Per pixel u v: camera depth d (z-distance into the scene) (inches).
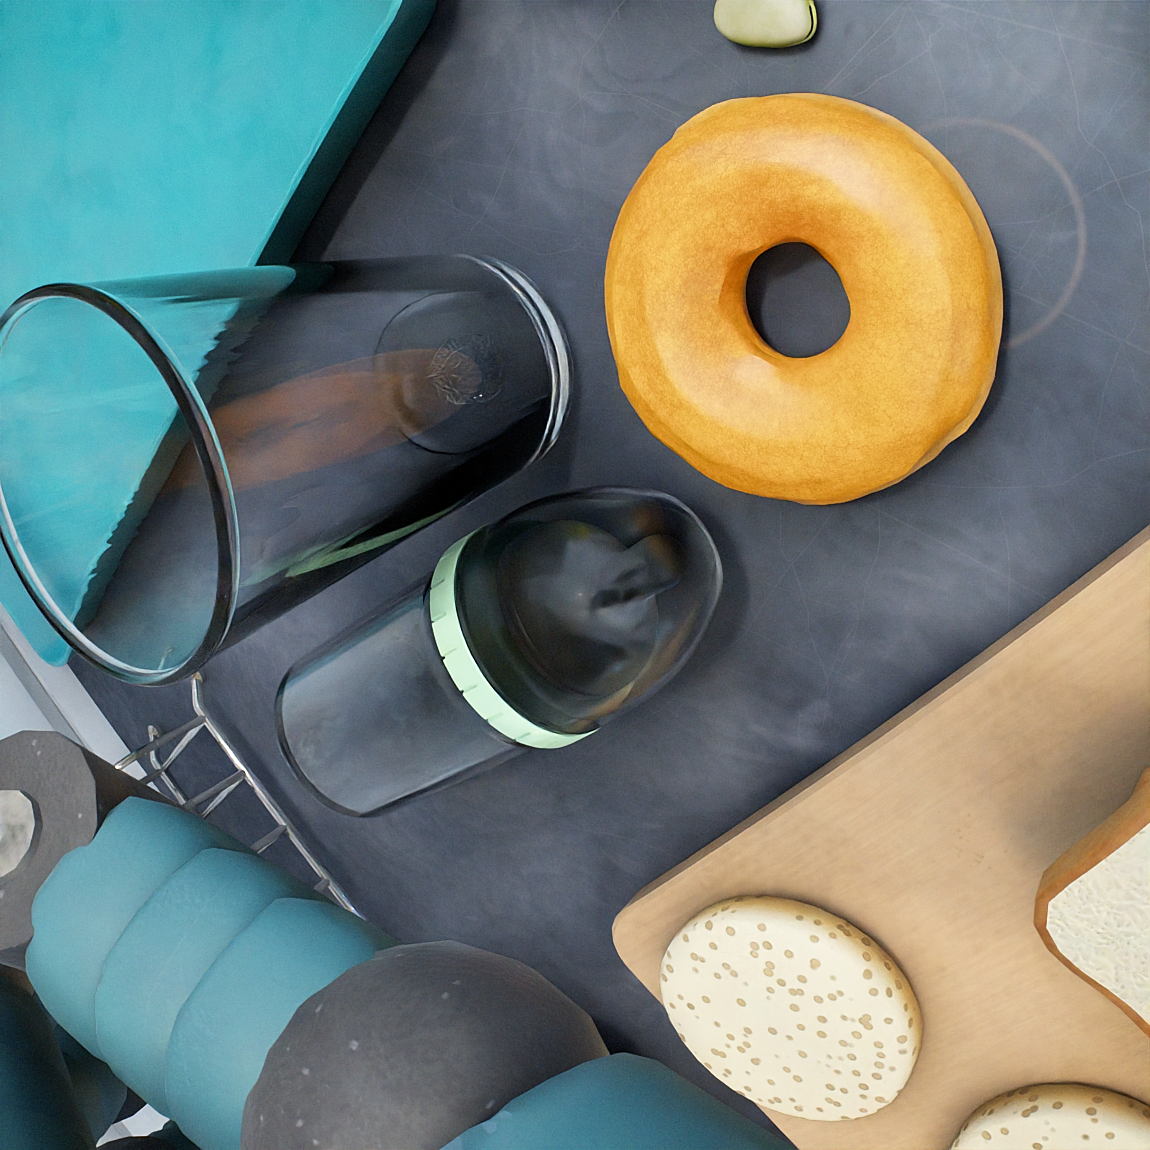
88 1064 3.59
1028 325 9.99
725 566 12.65
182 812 2.36
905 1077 12.08
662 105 11.11
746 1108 15.55
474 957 1.98
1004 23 9.09
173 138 14.74
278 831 17.88
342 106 11.82
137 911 2.08
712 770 13.73
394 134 12.95
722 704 13.32
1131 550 9.66
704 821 14.07
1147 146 8.84
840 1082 12.57
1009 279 9.93
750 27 9.94
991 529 10.87
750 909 12.65
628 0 10.86
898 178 8.92
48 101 15.95
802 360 10.50
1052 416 10.16
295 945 1.97
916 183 8.88
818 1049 12.54
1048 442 10.27
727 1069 13.61
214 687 18.70
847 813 12.07
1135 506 10.01
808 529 11.95
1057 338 9.88
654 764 14.18
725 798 13.77
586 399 12.85
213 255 15.07
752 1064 13.29
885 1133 13.39
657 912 14.08
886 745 11.53
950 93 9.59
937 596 11.42
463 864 16.82
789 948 12.21
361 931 2.07
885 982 11.88
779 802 12.87
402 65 12.25
